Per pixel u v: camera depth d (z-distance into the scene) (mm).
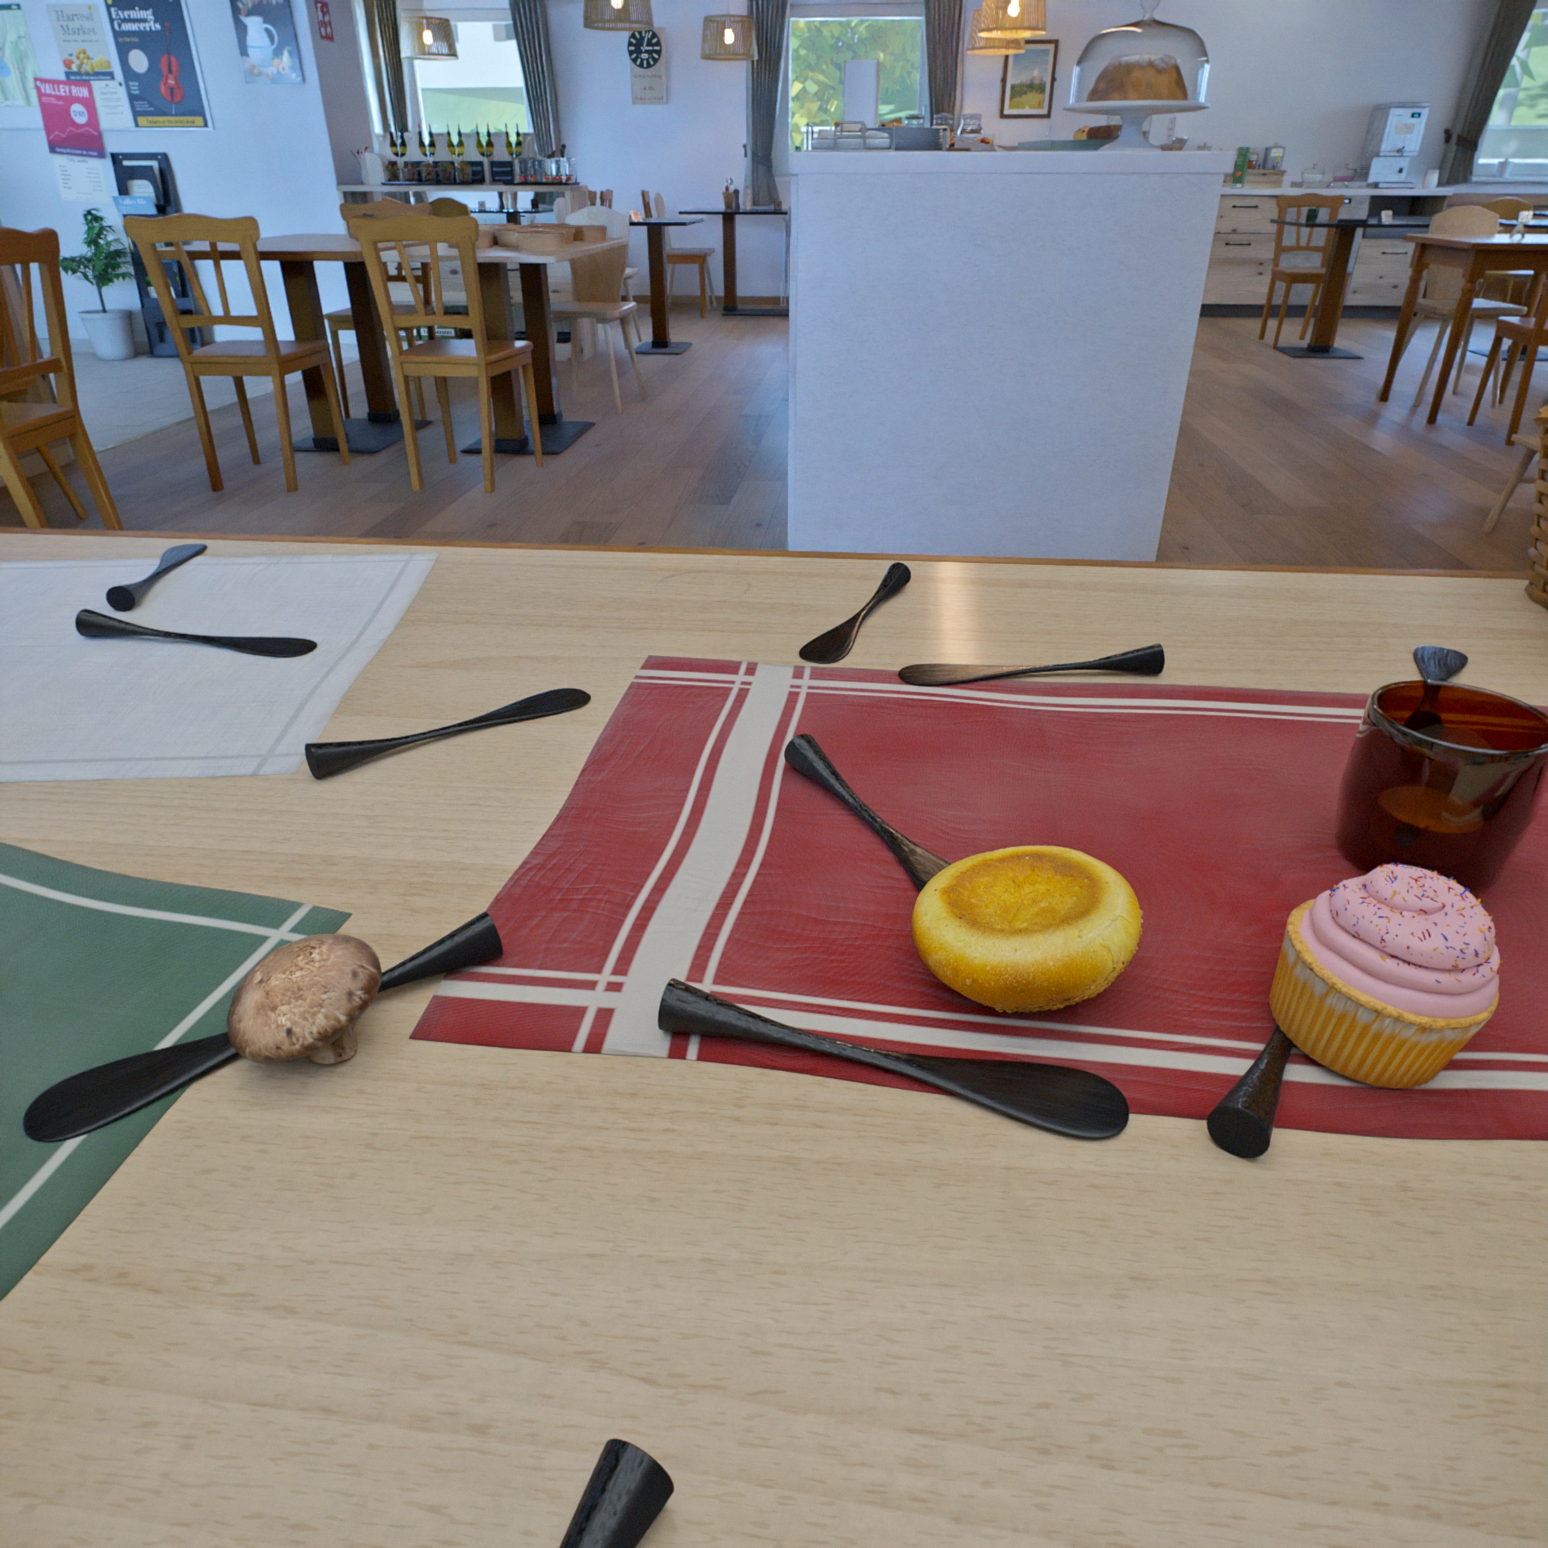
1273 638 669
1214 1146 320
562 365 6445
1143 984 382
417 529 3478
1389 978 321
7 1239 291
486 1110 332
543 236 4006
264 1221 297
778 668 626
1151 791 502
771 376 6098
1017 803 492
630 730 557
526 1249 289
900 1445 245
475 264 3511
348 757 514
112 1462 241
